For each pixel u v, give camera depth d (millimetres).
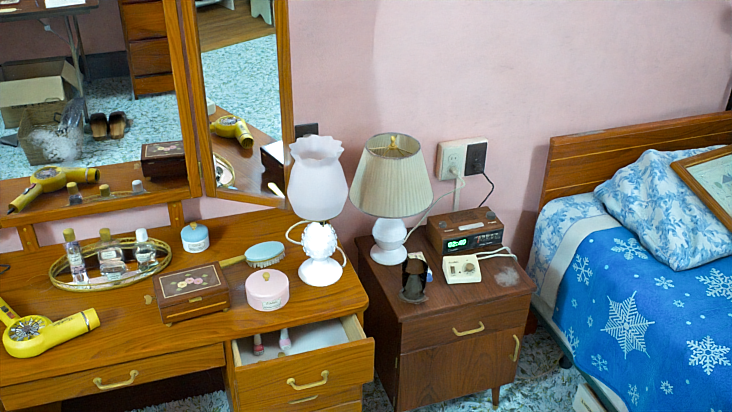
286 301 1638
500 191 2291
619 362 1944
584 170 2235
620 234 2075
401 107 1994
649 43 2156
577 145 2167
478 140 2116
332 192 1549
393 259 2034
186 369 1605
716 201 2005
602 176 2276
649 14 2095
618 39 2109
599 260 2000
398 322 1882
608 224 2119
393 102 1976
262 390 1563
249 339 1766
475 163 2140
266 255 1756
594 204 2216
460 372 2056
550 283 2247
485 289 1941
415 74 1950
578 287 2107
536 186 2331
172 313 1542
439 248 2060
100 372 1529
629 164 2287
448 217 2114
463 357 2022
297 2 1730
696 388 1657
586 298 2071
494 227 2073
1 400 1485
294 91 1860
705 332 1705
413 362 1962
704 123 2298
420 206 1881
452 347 1982
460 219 2105
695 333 1703
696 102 2361
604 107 2239
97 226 1888
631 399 1927
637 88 2240
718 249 1944
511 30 1971
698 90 2333
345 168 2046
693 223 1961
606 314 1963
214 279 1589
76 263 1701
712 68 2300
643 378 1857
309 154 1608
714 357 1636
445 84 1999
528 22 1975
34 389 1496
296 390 1598
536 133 2206
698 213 1977
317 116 1923
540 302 2402
